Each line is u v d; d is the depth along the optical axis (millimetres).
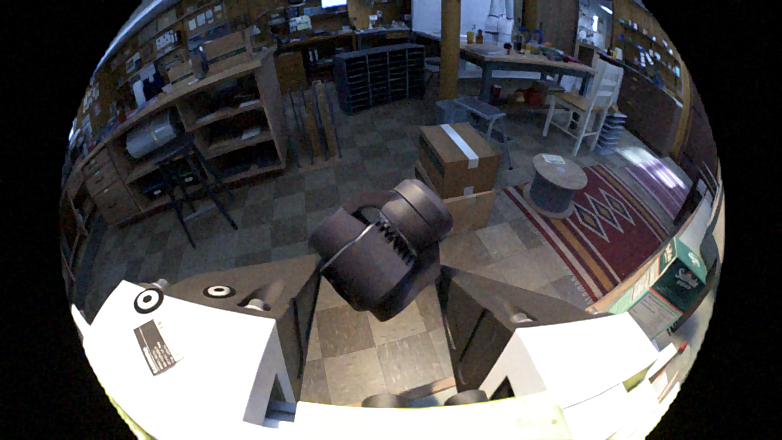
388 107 2744
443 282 101
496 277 1223
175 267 1327
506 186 1707
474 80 3500
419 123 2418
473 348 67
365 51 2385
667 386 166
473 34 1933
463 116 2028
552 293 1128
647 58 1689
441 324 1079
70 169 1080
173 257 1385
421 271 86
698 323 205
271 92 1689
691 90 1083
